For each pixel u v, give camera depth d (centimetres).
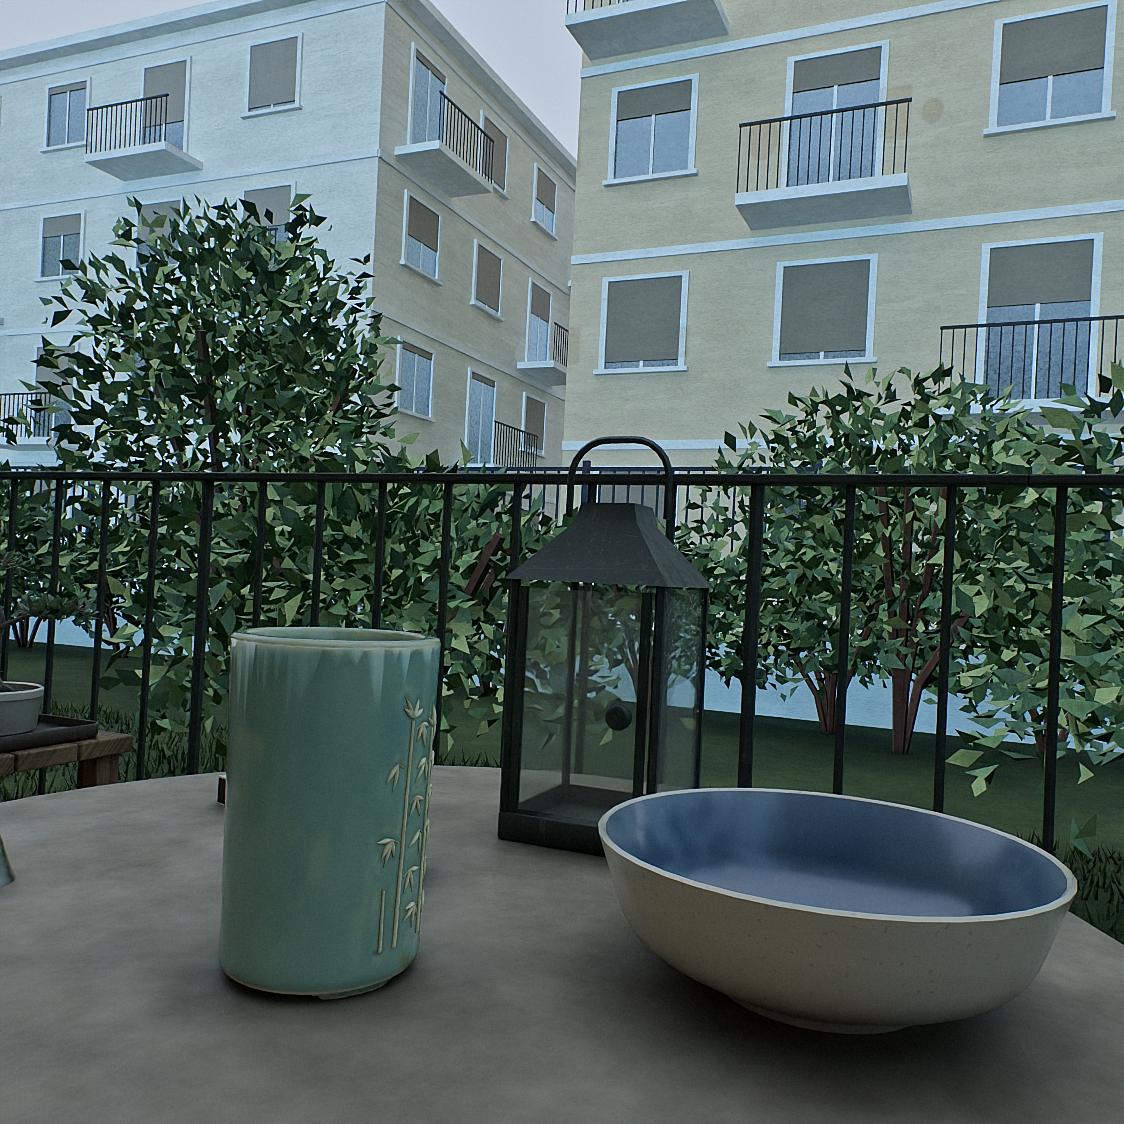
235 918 43.5
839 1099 37.0
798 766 501.6
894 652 520.0
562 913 55.5
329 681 42.3
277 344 634.8
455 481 134.1
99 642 162.0
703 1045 40.6
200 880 58.3
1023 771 522.2
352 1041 39.5
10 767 127.0
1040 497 302.8
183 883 57.6
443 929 52.1
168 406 637.6
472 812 77.6
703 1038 41.2
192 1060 37.6
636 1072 38.1
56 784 387.2
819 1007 38.4
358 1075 37.0
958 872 51.9
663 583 65.7
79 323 617.2
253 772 43.0
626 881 43.5
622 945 51.1
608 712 64.9
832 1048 41.0
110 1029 39.7
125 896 55.1
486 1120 34.4
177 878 58.5
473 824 73.9
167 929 50.5
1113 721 274.7
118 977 44.6
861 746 576.6
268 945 42.5
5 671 170.7
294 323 647.0
